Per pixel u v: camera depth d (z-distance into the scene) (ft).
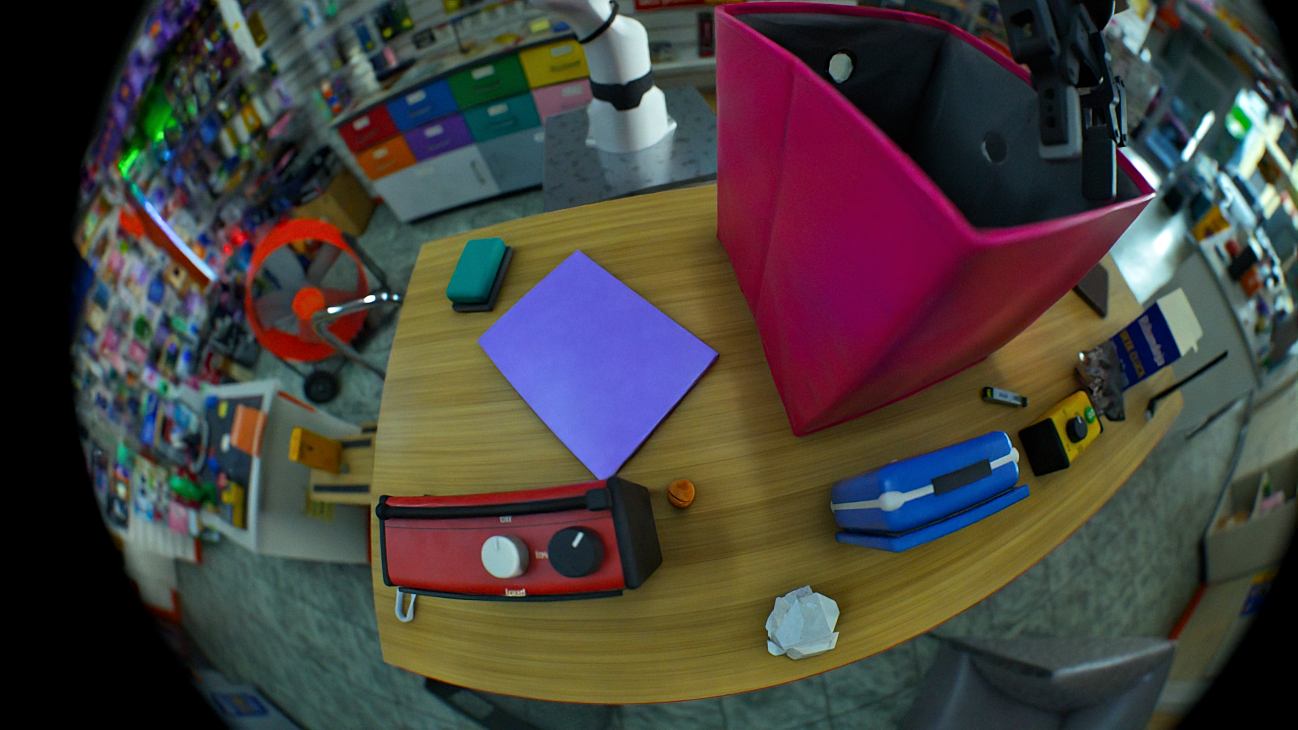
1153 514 2.353
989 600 2.570
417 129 4.388
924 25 0.872
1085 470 0.871
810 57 0.940
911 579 0.803
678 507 0.973
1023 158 0.809
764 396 1.152
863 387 0.687
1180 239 5.937
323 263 3.640
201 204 3.276
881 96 1.108
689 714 2.238
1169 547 1.847
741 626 0.776
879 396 0.842
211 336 3.112
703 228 1.548
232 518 1.113
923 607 0.746
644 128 2.066
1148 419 0.894
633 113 1.959
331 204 5.126
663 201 1.648
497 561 0.528
